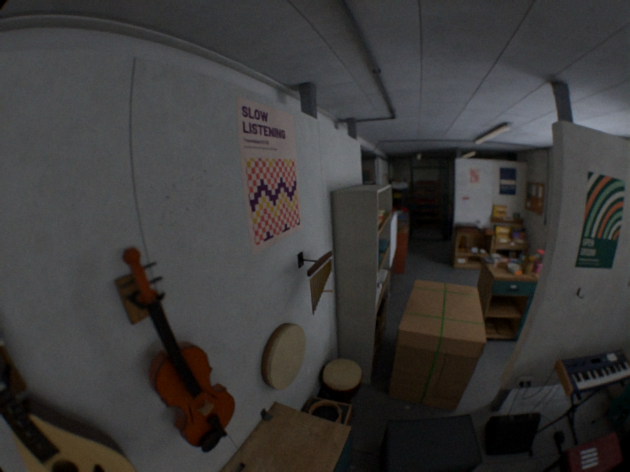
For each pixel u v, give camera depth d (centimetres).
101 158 32.3
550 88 74.1
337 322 184.2
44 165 20.2
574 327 87.5
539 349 102.8
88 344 29.1
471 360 129.0
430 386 151.3
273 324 98.2
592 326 79.0
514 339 202.9
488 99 124.7
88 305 30.7
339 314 181.1
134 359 39.5
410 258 507.4
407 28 62.4
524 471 61.0
